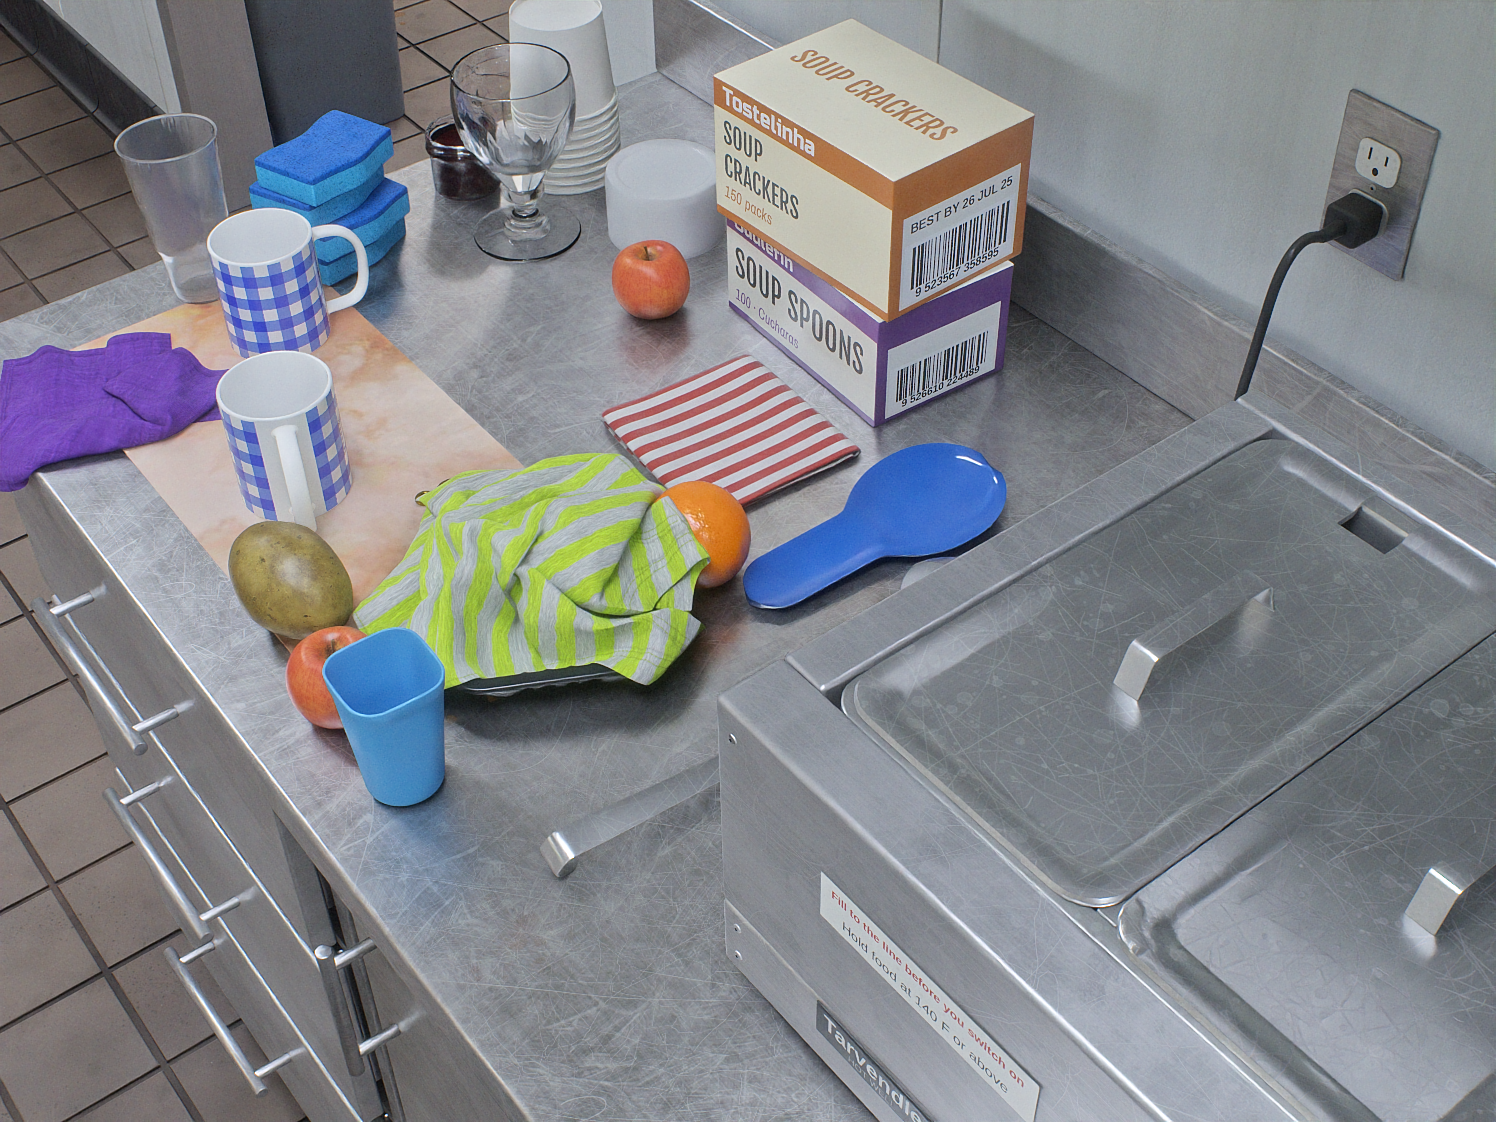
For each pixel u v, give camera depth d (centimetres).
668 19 179.8
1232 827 84.9
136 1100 203.2
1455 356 125.1
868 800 86.7
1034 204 148.6
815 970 96.4
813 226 138.8
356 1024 147.3
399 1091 150.5
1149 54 135.7
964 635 94.1
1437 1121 74.3
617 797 117.4
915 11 154.8
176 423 143.3
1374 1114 74.5
